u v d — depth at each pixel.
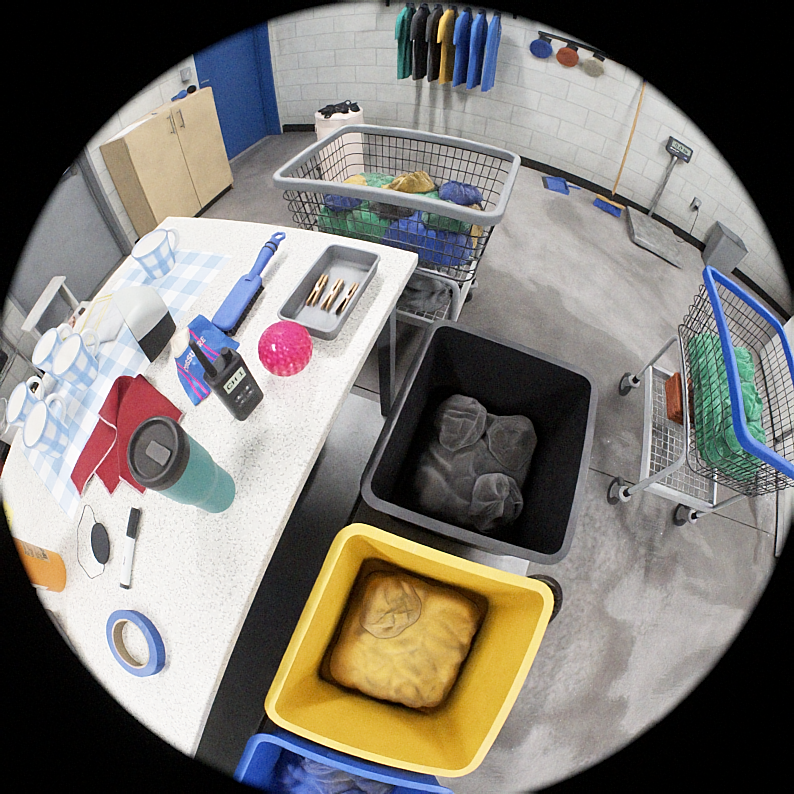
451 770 0.384
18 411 0.460
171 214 1.902
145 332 0.511
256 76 2.221
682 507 1.269
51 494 0.443
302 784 0.484
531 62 1.674
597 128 1.968
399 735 0.503
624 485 1.274
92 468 0.465
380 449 0.662
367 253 0.641
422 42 1.586
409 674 0.637
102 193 1.476
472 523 0.779
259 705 0.800
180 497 0.356
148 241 0.641
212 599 0.407
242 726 0.748
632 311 1.866
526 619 0.570
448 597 0.736
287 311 0.593
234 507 0.469
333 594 0.621
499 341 0.774
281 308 0.574
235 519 0.461
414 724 0.574
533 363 0.779
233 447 0.508
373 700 0.659
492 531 0.767
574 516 0.607
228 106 2.207
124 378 0.530
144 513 0.452
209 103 1.588
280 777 0.497
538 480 0.859
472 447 0.869
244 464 0.498
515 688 0.466
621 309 1.865
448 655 0.665
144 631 0.348
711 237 2.075
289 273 0.666
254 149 2.785
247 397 0.500
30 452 0.473
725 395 0.870
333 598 0.631
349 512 1.116
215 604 0.404
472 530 0.828
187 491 0.355
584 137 2.107
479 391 0.938
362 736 0.461
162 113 1.295
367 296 0.638
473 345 0.808
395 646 0.668
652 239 2.157
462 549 0.864
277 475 0.493
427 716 0.636
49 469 0.463
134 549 0.425
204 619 0.392
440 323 0.790
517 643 0.548
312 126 2.873
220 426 0.522
